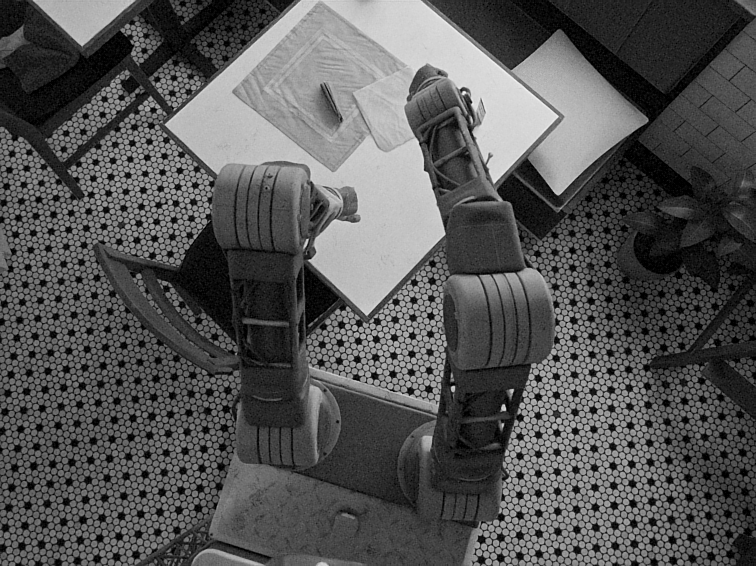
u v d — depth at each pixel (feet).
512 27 6.069
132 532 6.593
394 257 4.672
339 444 3.462
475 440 2.452
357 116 4.891
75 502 6.650
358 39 5.022
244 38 7.728
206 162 4.815
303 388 2.733
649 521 6.631
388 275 4.645
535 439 6.793
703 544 6.587
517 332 1.938
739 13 4.585
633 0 5.314
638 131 6.093
